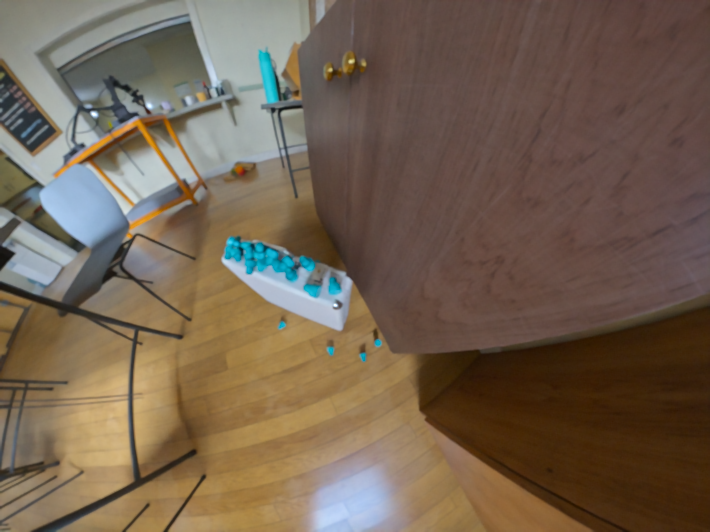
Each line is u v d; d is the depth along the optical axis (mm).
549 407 136
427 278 219
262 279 329
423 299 246
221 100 776
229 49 533
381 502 250
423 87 89
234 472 263
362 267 480
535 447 98
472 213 118
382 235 298
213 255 791
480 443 181
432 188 149
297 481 285
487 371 408
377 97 140
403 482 293
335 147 318
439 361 557
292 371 517
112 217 280
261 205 1076
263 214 1011
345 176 339
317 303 324
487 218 106
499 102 52
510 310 107
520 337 100
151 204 846
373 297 487
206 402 390
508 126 57
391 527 187
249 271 315
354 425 422
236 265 339
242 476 261
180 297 620
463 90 66
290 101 480
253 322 606
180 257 768
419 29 51
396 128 147
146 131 434
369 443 384
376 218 293
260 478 271
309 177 1350
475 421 247
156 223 989
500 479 98
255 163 1527
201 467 239
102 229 265
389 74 105
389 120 148
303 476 299
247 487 240
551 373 193
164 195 880
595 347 131
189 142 1025
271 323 613
